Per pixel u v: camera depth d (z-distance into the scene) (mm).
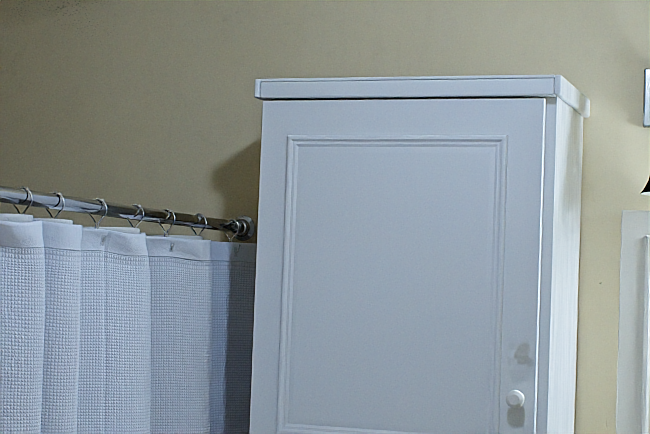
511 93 2529
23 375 2078
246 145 3036
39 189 3194
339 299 2618
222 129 3057
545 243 2524
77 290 2204
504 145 2530
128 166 3125
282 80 2674
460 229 2551
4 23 3250
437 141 2575
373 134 2621
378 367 2585
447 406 2539
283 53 3021
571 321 2714
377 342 2589
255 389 2666
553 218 2522
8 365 2067
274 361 2657
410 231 2582
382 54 2949
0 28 3253
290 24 3020
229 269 2937
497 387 2508
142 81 3126
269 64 3030
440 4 2914
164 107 3105
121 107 3139
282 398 2641
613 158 2780
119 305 2418
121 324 2415
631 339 2723
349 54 2972
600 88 2797
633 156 2768
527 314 2507
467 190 2552
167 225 3085
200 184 3066
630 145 2771
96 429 2383
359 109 2633
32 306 2096
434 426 2545
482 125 2555
